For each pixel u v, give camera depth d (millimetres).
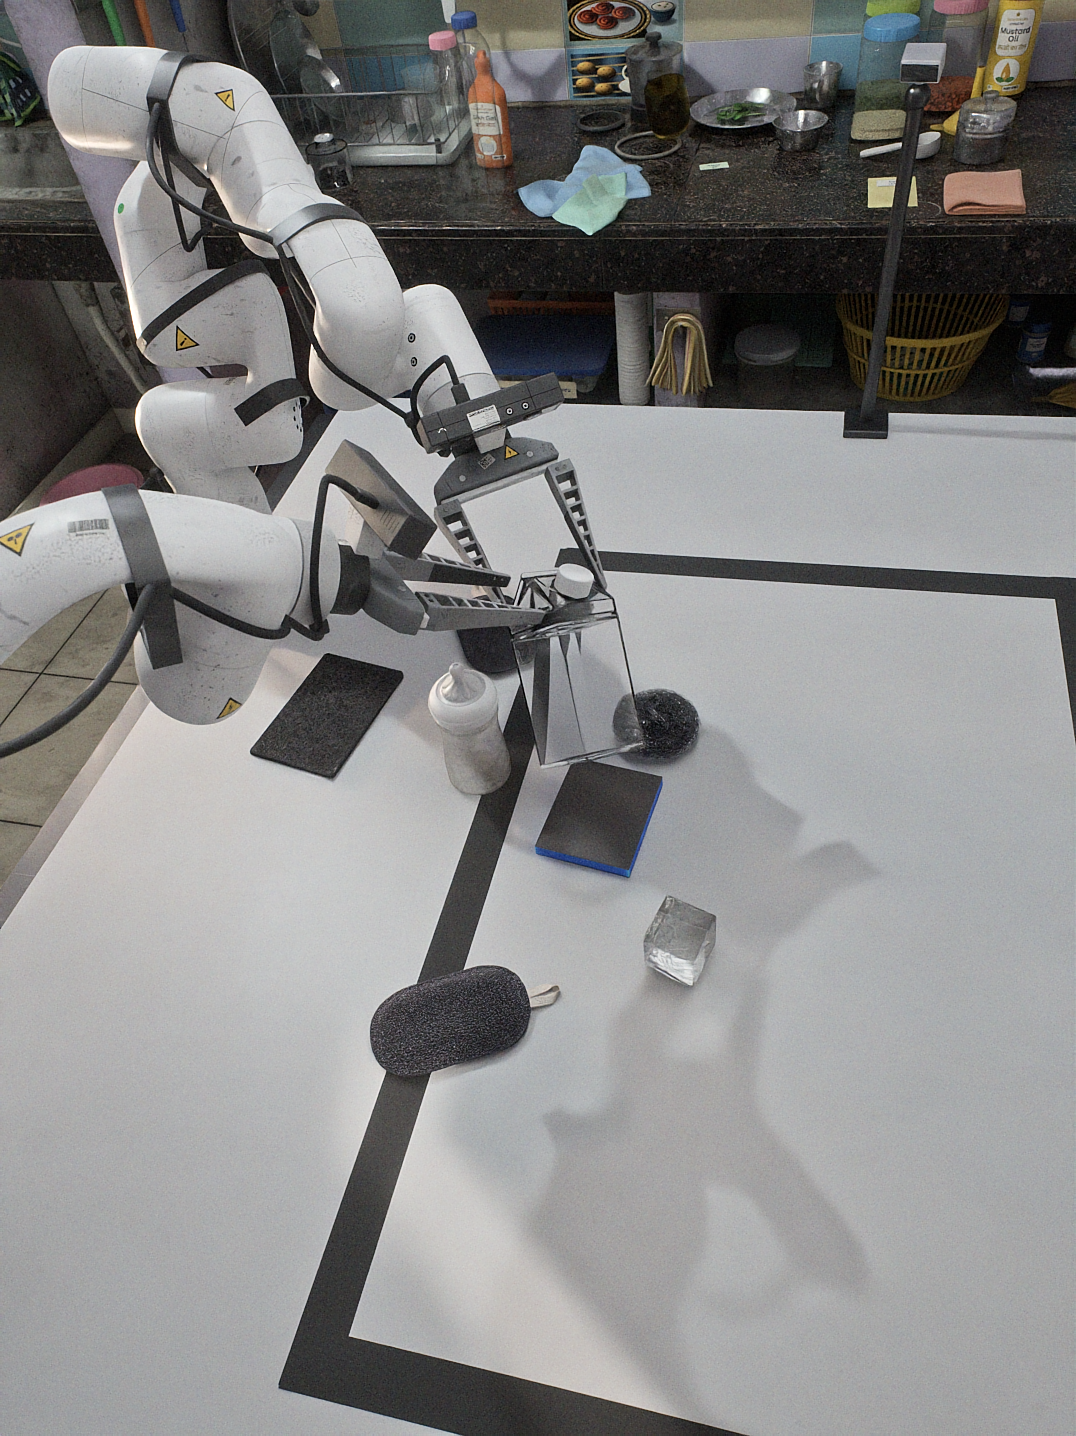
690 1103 841
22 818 2096
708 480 1417
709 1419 699
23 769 2189
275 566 591
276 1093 883
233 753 1158
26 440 2735
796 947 925
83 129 945
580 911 973
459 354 912
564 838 1016
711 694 1145
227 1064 906
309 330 872
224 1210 823
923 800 1020
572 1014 904
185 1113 880
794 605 1229
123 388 2983
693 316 1809
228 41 2012
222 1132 865
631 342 1961
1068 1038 847
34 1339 776
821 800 1032
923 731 1079
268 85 2046
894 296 2237
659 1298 750
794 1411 698
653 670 1180
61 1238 822
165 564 540
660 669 1180
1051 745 1050
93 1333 774
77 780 1159
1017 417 1441
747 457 1445
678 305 1811
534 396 861
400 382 948
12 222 1997
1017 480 1347
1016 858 965
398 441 1566
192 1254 803
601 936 953
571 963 937
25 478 2745
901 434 1443
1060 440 1395
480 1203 806
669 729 1073
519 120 2097
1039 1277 736
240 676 631
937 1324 723
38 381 2756
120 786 1142
